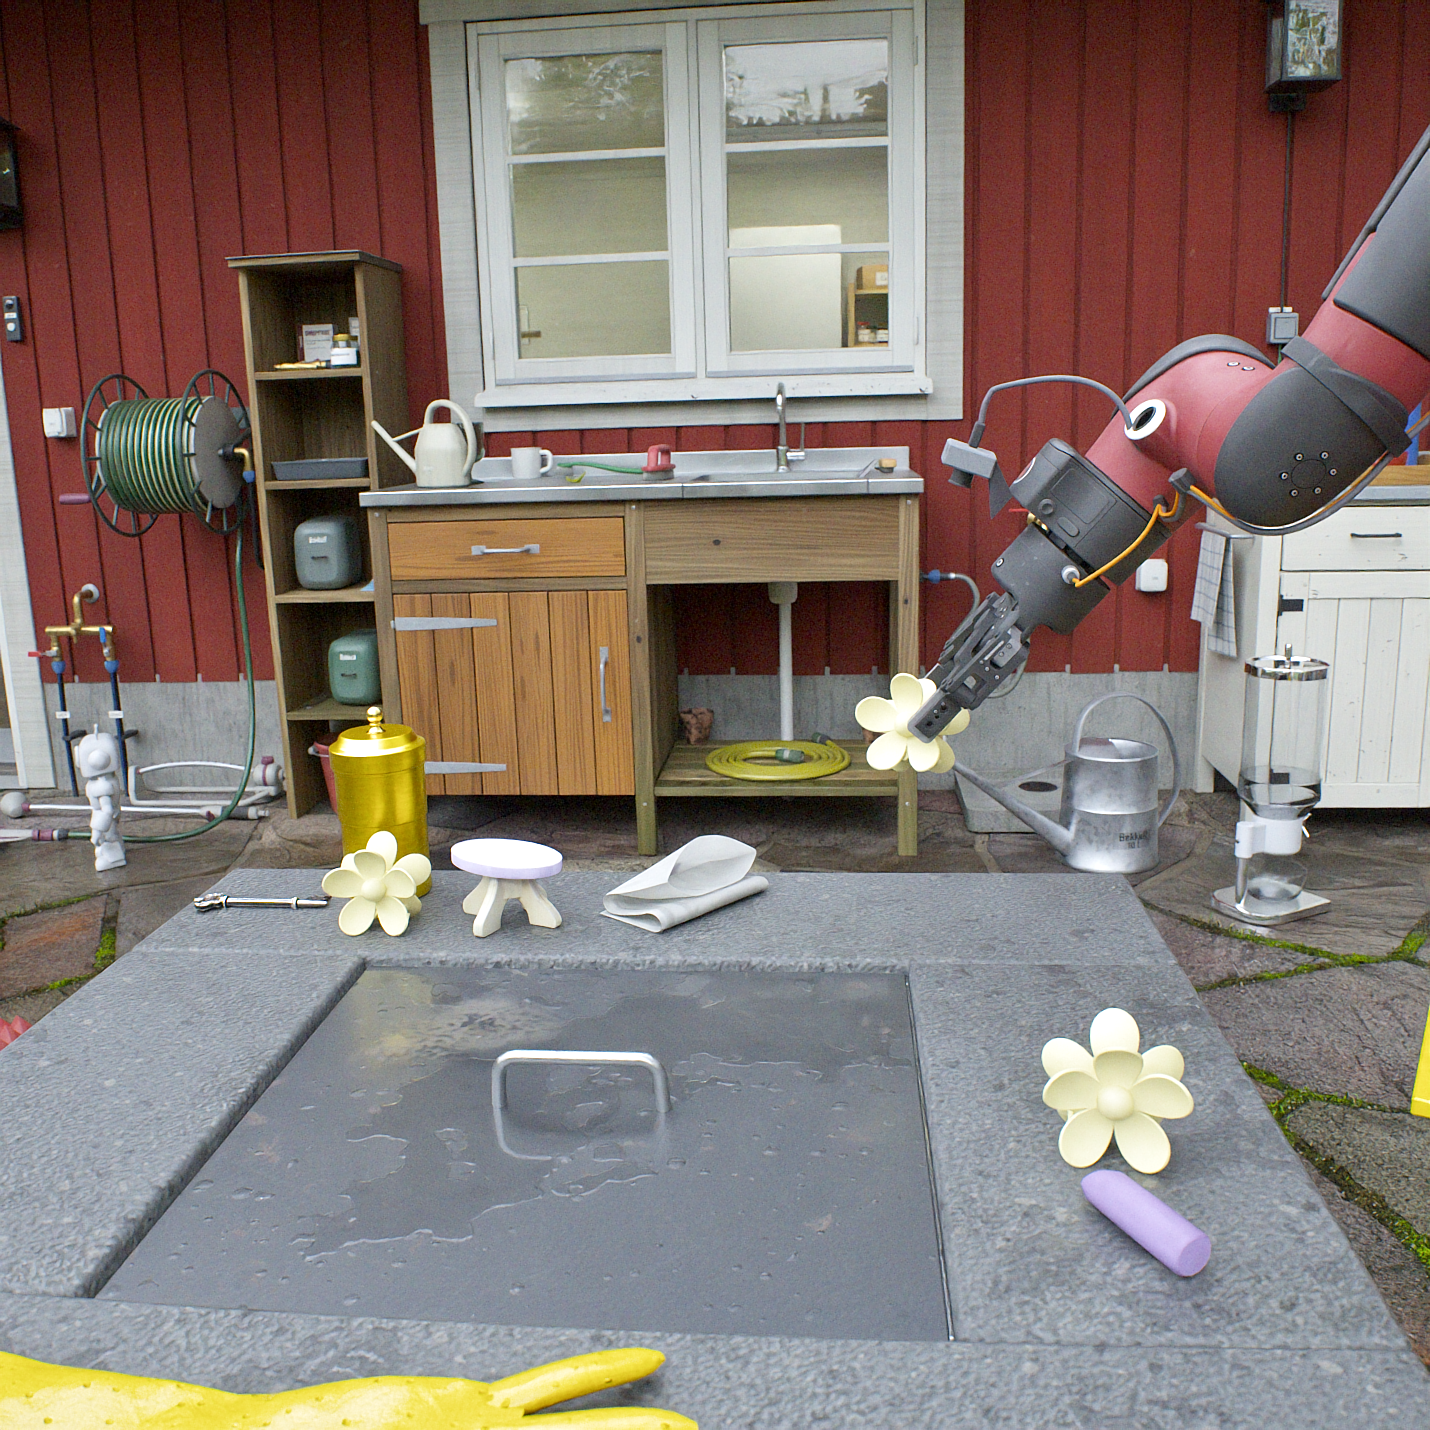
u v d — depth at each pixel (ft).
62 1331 1.915
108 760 10.572
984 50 10.861
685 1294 2.021
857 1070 2.704
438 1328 1.916
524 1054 2.569
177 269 11.920
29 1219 2.199
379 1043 2.881
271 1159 2.426
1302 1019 7.481
